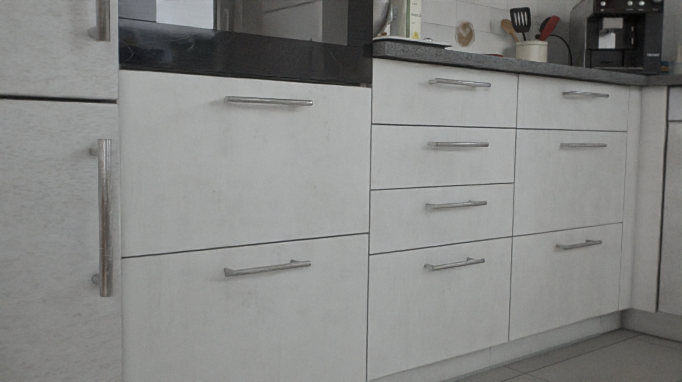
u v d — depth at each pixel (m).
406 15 1.931
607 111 2.179
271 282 1.421
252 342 1.403
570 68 1.966
